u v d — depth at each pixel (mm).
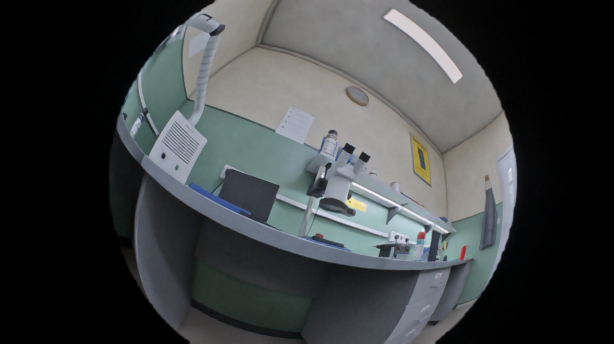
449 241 1421
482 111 796
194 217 562
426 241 1330
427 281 349
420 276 340
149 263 152
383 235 1105
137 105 226
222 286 637
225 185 638
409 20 458
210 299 559
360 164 523
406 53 1016
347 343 341
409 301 299
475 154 1281
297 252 235
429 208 1489
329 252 253
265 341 484
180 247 423
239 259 718
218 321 484
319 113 1250
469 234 1076
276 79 1222
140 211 154
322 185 621
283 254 816
